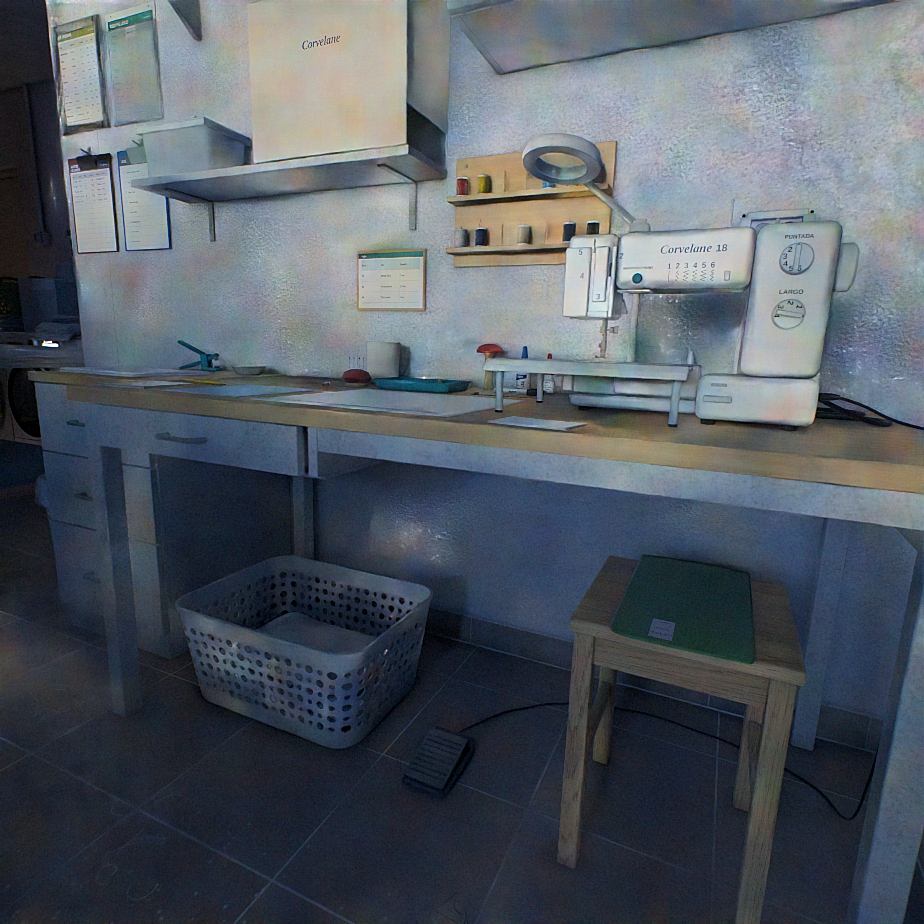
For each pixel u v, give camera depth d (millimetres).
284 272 1742
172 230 1905
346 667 1140
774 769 793
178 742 1228
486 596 1634
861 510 640
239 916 865
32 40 3506
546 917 878
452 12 1133
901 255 1115
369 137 1322
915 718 642
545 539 1528
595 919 878
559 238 1367
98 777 1125
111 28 1861
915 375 1137
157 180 1628
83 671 1475
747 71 1169
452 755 1152
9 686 1405
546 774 1170
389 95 1284
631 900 910
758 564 1316
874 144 1104
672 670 837
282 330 1782
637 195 1293
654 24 1148
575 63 1301
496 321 1483
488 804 1088
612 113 1286
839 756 1256
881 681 1252
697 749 1260
